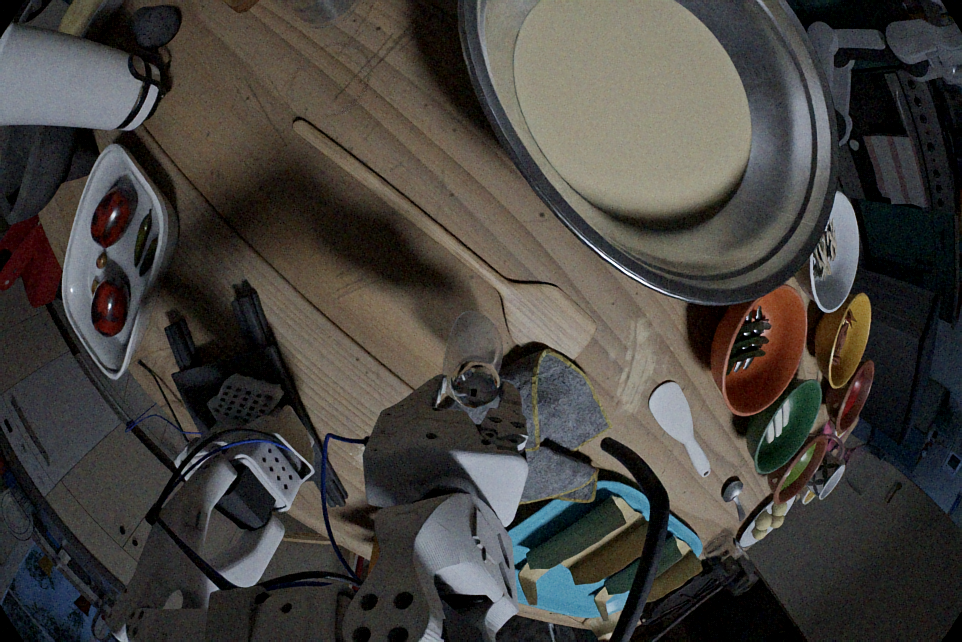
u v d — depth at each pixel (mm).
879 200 897
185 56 181
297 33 200
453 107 239
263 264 261
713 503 421
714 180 243
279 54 204
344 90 225
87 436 838
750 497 438
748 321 295
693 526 433
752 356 306
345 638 51
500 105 145
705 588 467
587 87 215
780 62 166
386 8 203
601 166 235
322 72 217
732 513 444
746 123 227
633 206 246
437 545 81
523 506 366
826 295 284
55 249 204
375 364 297
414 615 55
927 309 640
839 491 993
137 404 1203
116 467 919
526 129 216
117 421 1077
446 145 249
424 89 232
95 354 220
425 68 226
